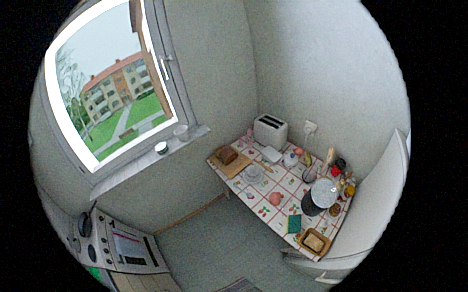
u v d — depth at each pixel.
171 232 1.009
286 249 0.558
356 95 0.296
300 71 0.537
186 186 0.916
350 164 0.430
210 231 1.006
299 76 0.561
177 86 0.599
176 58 0.519
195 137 0.660
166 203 0.867
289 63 0.568
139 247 0.493
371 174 0.231
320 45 0.343
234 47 0.642
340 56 0.281
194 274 0.575
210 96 0.710
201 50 0.548
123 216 0.638
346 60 0.262
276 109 0.849
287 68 0.599
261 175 0.677
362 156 0.336
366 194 0.198
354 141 0.381
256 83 0.883
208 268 0.643
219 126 0.851
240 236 0.912
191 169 0.869
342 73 0.320
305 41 0.400
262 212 0.509
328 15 0.181
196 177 0.938
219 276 0.553
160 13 0.343
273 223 0.445
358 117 0.323
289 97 0.700
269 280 0.406
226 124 0.882
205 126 0.729
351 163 0.422
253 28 0.598
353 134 0.380
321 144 0.618
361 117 0.305
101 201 0.481
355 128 0.359
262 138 0.839
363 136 0.315
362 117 0.298
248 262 0.652
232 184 0.686
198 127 0.735
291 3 0.286
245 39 0.652
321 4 0.159
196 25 0.459
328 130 0.538
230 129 0.928
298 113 0.696
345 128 0.423
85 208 0.373
